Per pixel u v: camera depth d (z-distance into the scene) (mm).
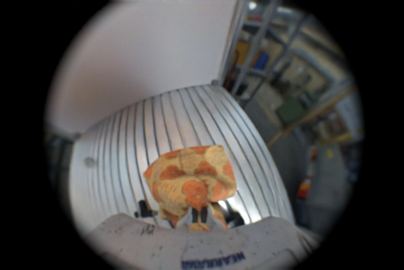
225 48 185
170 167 144
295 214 576
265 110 1628
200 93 295
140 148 175
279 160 1079
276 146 1204
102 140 154
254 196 155
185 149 189
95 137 151
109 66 88
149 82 205
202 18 88
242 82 778
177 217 104
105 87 119
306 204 267
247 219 125
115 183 118
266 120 1466
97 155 130
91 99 105
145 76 179
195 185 91
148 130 200
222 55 215
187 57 188
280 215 122
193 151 188
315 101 687
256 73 544
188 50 167
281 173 970
